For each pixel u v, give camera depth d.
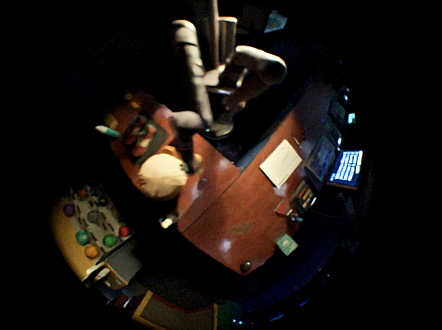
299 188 0.569
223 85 0.543
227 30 0.296
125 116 0.706
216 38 0.323
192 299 1.461
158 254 1.560
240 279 1.413
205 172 0.635
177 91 1.629
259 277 1.381
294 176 0.587
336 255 0.947
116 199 1.572
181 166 0.417
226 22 0.243
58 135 0.800
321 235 1.294
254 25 0.553
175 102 1.621
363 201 1.099
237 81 0.525
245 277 1.408
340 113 0.478
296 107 0.596
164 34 1.193
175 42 0.160
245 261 0.583
